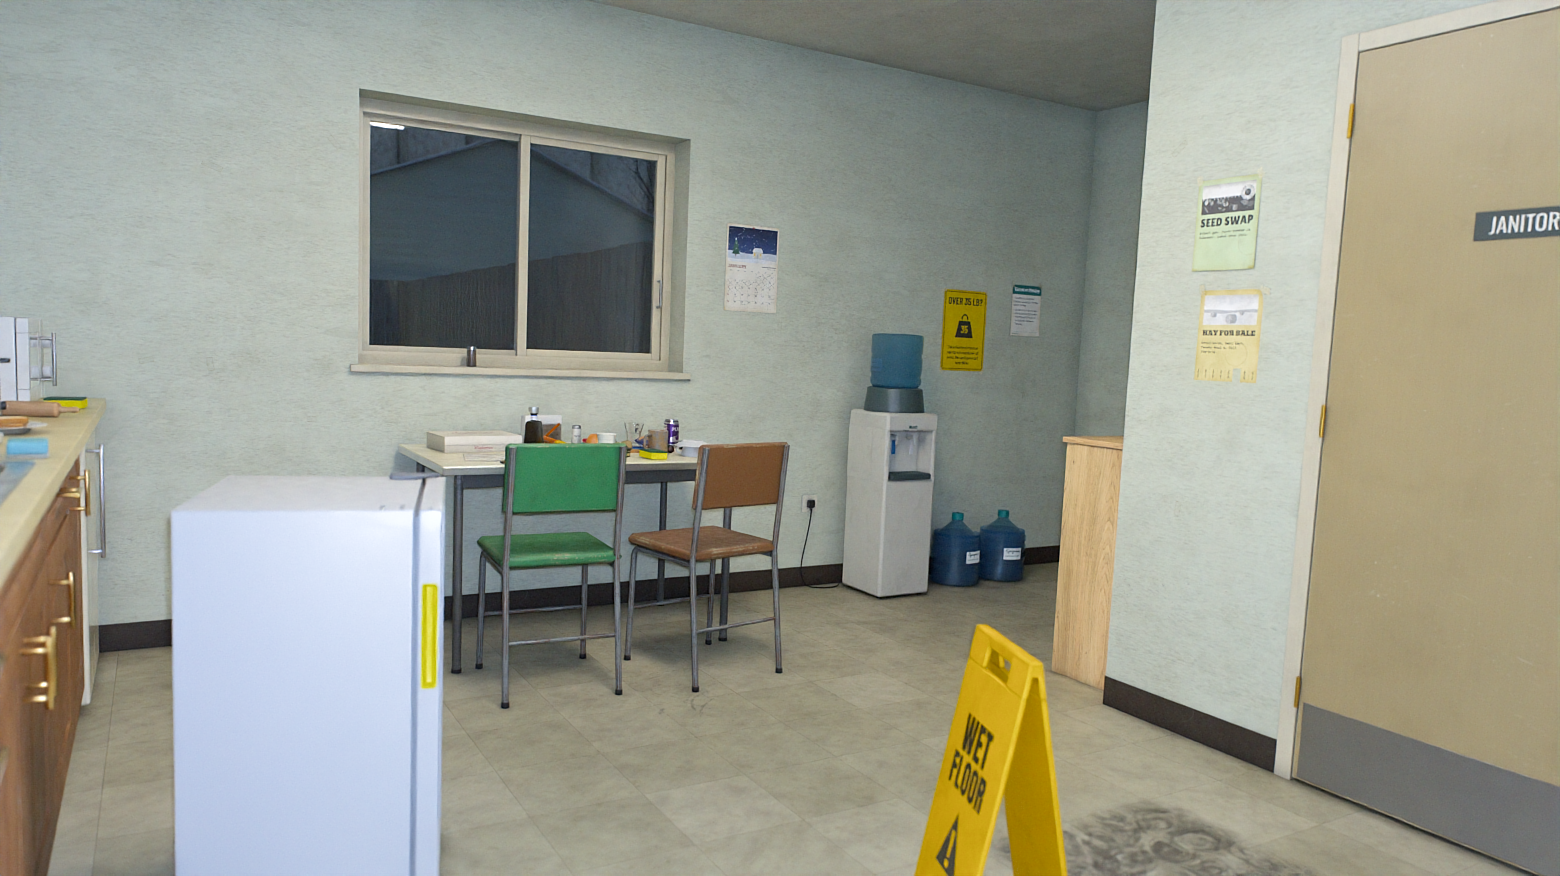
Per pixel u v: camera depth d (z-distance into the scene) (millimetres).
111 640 3711
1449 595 2627
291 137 3840
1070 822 2670
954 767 2206
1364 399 2806
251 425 3872
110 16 3524
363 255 4204
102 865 2257
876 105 5137
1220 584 3206
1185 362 3305
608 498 3433
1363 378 2807
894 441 5024
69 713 2585
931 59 4995
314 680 1903
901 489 4984
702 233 4729
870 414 5018
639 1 4329
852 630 4420
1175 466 3342
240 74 3736
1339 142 2854
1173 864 2469
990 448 5757
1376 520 2782
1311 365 2933
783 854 2436
